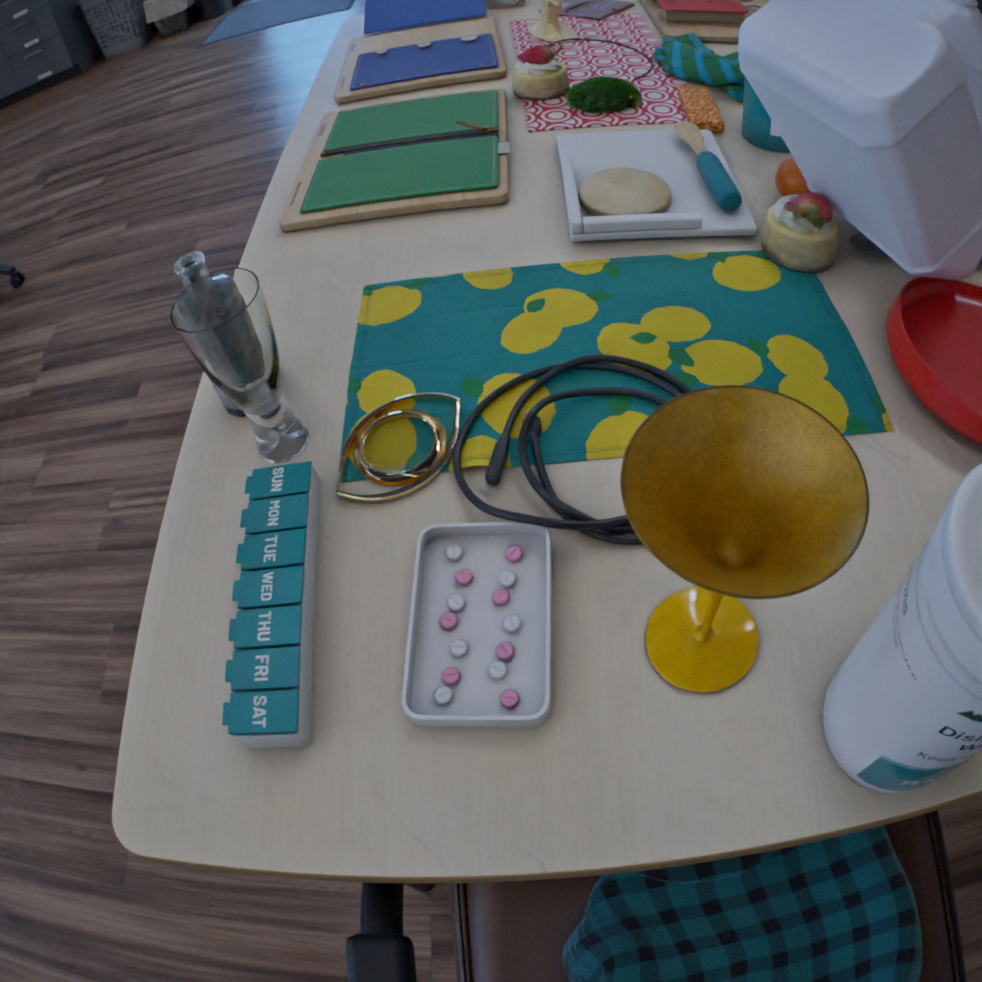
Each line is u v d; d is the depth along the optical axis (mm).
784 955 509
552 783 411
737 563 366
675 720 424
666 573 485
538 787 411
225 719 429
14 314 2147
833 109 438
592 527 496
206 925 995
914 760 317
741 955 516
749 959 512
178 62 3542
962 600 237
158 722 459
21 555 1508
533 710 437
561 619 475
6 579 1471
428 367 624
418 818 407
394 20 1153
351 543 530
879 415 537
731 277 652
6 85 3831
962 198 488
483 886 621
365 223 774
